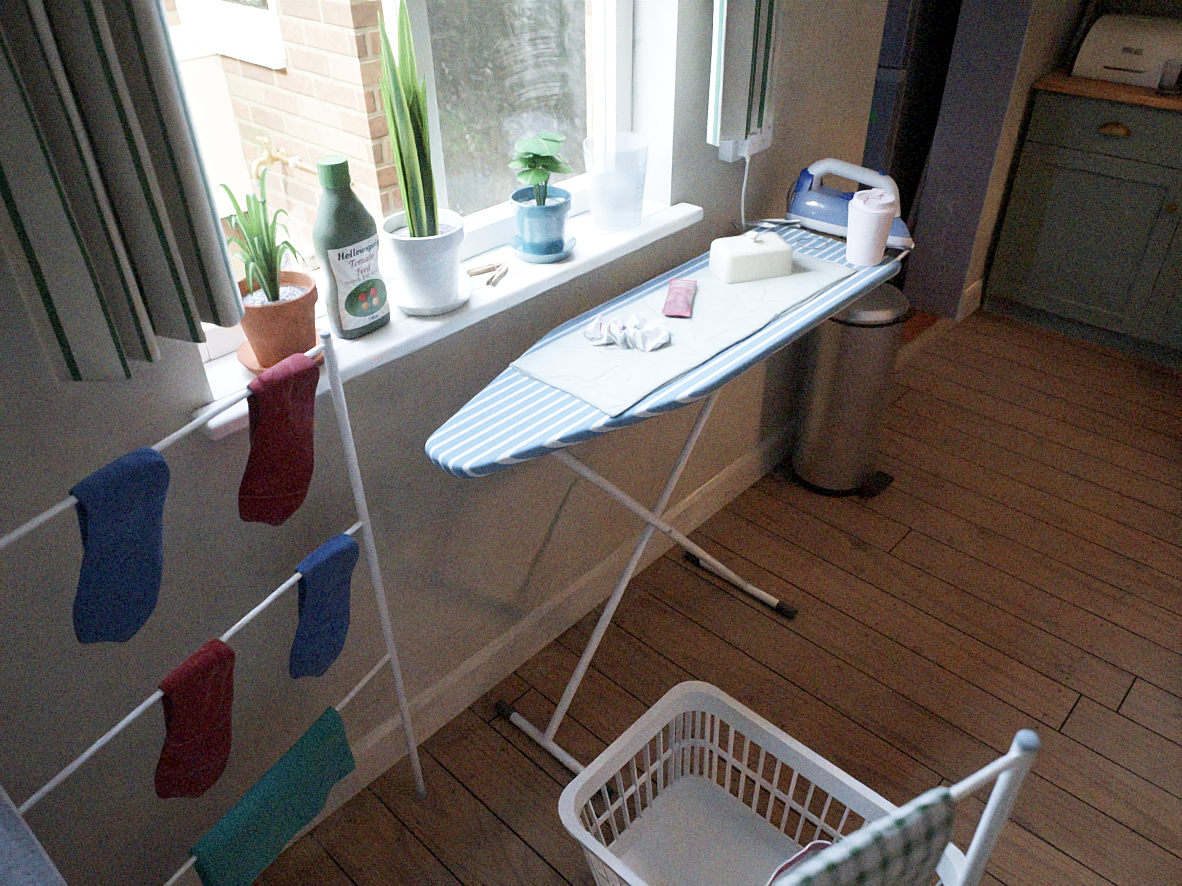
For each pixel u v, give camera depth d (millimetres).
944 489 2584
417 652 1794
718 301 1665
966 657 2071
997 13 2873
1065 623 2153
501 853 1697
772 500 2554
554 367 1473
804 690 2001
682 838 1710
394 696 1796
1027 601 2215
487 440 1310
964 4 2928
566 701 1865
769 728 1608
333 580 1332
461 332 1537
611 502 2112
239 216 1175
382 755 1818
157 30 894
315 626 1332
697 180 1863
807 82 2023
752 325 1583
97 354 965
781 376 2513
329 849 1708
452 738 1910
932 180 3255
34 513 1119
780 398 2564
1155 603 2203
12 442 1066
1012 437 2792
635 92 1763
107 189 964
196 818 1527
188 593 1335
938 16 3152
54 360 967
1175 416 2874
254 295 1287
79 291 923
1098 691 1986
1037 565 2319
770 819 1746
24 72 850
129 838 1436
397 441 1527
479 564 1831
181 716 1139
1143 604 2200
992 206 3232
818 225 1953
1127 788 1789
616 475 2082
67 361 971
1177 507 2502
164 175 989
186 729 1151
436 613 1790
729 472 2484
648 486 2210
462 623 1867
